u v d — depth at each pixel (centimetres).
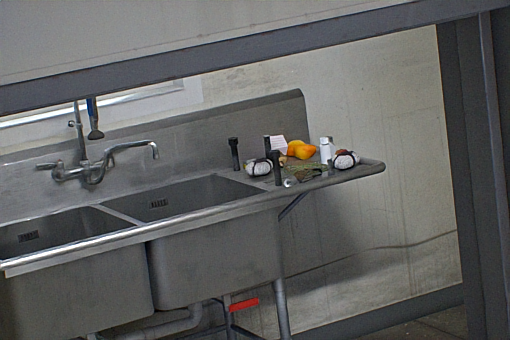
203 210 545.2
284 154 619.0
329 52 637.0
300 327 649.0
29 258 515.3
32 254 516.4
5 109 105.3
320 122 639.6
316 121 638.6
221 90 615.3
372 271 662.6
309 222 643.9
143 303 543.0
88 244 524.9
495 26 132.5
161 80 110.8
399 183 663.0
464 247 144.5
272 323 642.1
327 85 638.8
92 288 532.6
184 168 606.7
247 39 113.6
